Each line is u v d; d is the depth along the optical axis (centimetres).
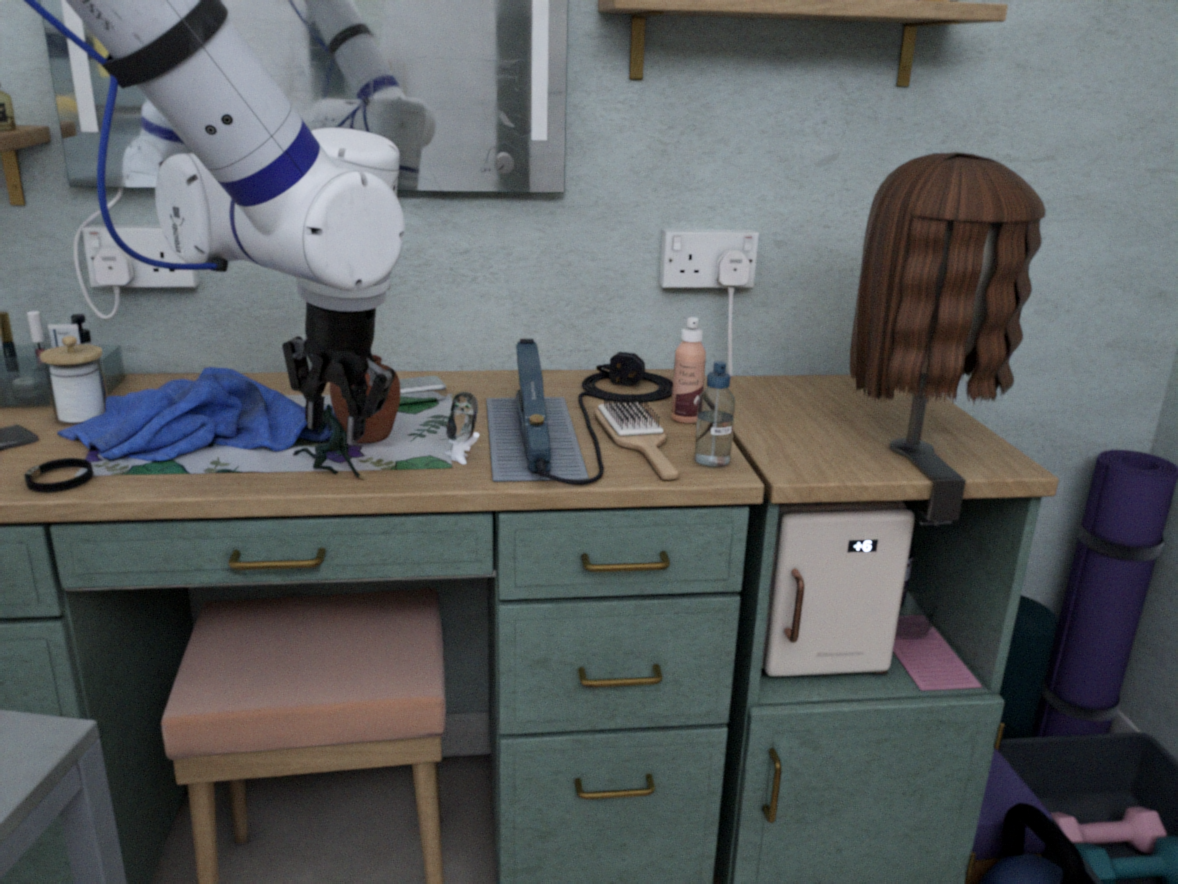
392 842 165.9
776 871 142.2
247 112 75.1
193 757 127.1
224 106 74.0
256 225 82.9
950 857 145.4
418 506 114.5
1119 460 170.0
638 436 129.4
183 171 87.9
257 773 129.6
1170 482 164.7
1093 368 172.6
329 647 139.3
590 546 119.3
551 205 151.6
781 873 142.5
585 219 152.9
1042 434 176.3
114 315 146.3
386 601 151.3
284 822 169.5
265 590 170.1
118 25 68.6
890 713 134.1
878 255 118.2
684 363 134.6
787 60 147.7
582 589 121.6
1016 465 126.7
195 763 127.5
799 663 135.7
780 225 156.8
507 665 124.4
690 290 159.1
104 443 120.2
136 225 145.0
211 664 134.8
